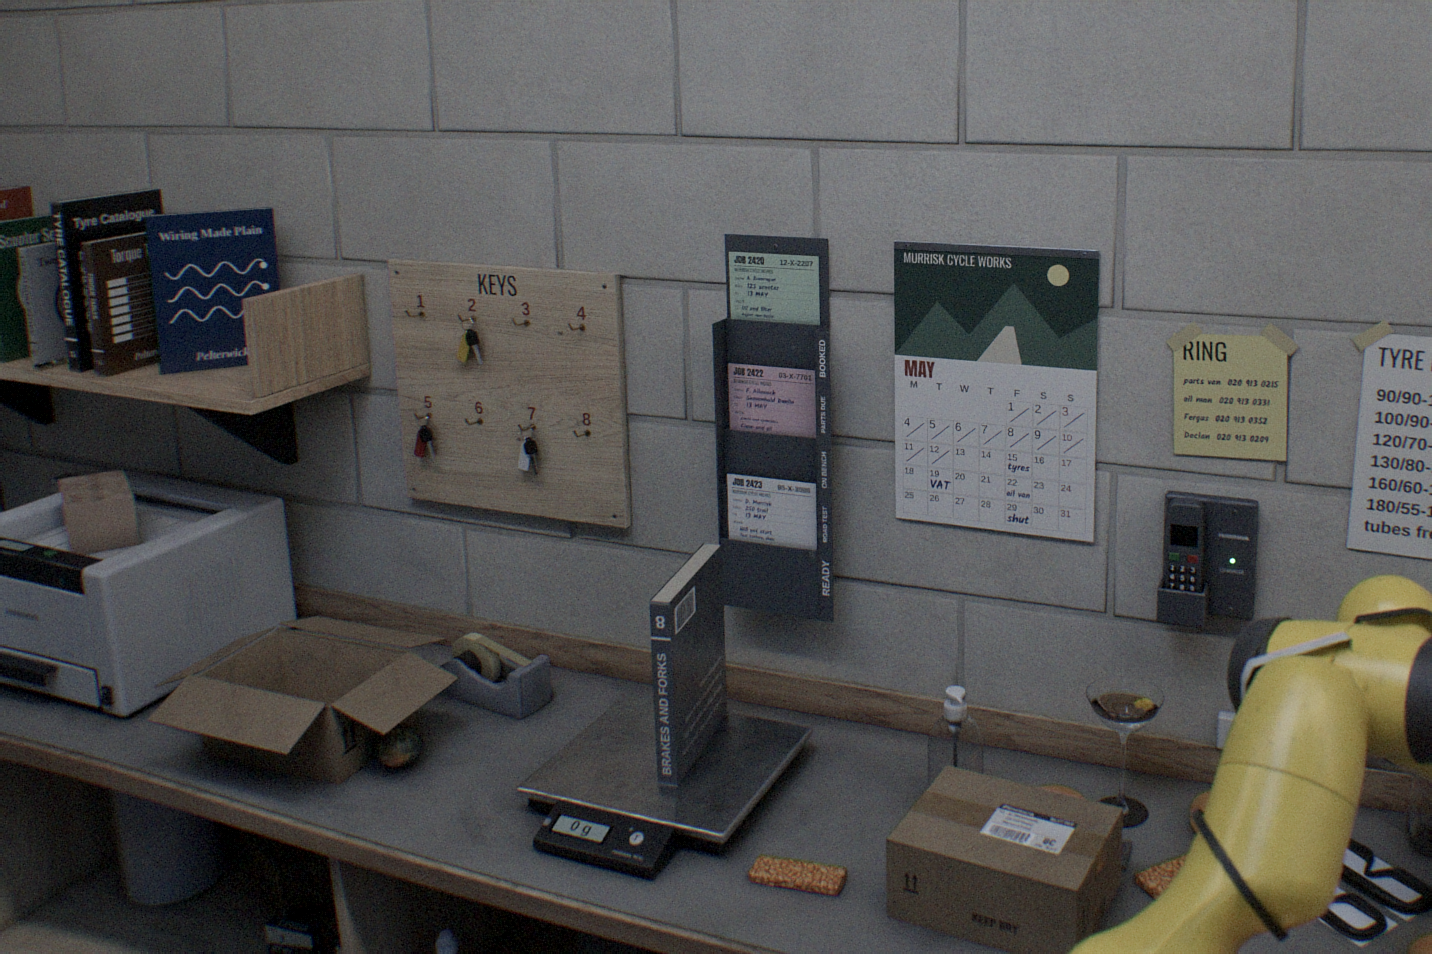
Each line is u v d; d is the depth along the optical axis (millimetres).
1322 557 1731
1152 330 1758
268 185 2241
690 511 2059
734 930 1516
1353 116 1626
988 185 1801
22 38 2402
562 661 2174
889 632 1974
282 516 2265
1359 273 1656
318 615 2352
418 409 2182
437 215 2128
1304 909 921
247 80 2219
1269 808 944
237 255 2170
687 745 1780
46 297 2196
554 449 2101
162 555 2018
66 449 2551
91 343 2131
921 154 1827
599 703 2059
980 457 1866
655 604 1704
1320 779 952
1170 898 944
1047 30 1737
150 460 2466
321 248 2224
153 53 2287
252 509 2206
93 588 1922
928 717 1956
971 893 1482
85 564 1943
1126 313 1769
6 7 2402
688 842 1669
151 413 2442
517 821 1734
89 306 2101
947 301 1843
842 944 1492
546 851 1668
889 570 1955
